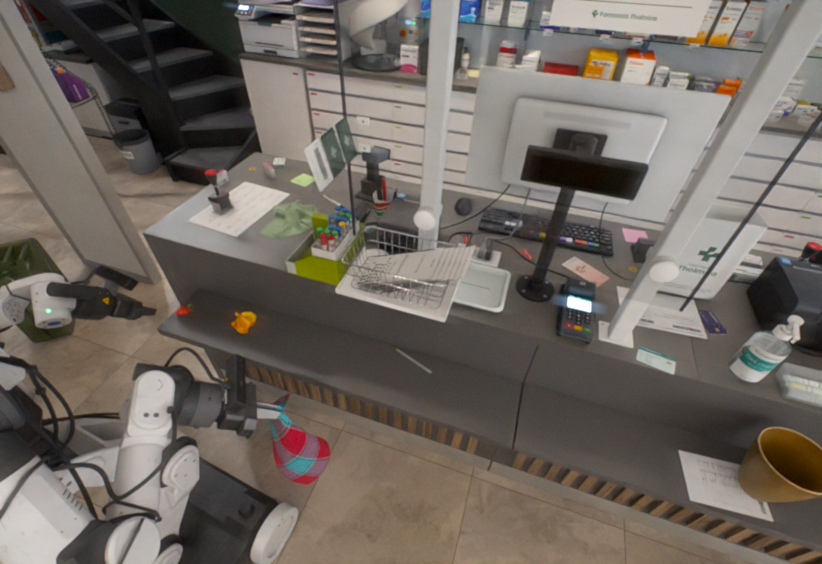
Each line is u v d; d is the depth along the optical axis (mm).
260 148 3399
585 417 1115
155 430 697
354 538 1515
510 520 1571
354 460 1726
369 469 1700
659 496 983
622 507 1469
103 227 2235
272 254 1268
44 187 2168
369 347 1273
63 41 3711
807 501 969
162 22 3449
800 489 839
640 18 598
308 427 1829
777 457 975
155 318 2277
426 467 1712
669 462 1030
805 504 964
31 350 2099
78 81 1838
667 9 581
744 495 976
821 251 1228
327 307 1266
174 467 1098
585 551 1502
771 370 991
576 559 1483
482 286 1173
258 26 2751
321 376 1191
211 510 1400
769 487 895
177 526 1258
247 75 2949
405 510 1589
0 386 519
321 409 1771
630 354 1016
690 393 1002
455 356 1215
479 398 1151
